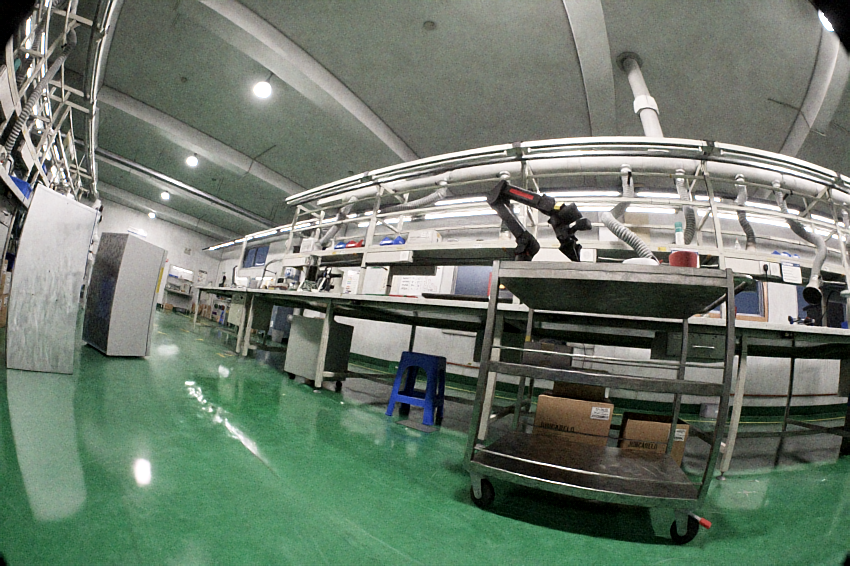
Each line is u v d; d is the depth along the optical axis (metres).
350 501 0.786
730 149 1.068
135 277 1.489
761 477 0.677
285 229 6.678
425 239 2.433
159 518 0.383
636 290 0.813
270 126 3.934
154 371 1.445
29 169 0.645
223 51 2.252
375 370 4.858
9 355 0.350
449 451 1.432
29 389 0.389
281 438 1.160
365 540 0.600
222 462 0.777
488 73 2.662
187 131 3.640
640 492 0.618
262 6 1.737
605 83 2.068
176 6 1.173
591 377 0.765
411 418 2.036
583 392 1.472
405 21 2.095
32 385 0.424
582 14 1.423
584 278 0.828
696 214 1.645
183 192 5.907
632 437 1.217
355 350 6.229
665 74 1.809
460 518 0.777
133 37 1.415
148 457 0.589
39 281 0.548
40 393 0.436
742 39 0.797
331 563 0.481
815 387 1.621
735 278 0.558
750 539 0.322
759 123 1.522
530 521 0.766
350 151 4.621
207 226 9.003
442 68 2.701
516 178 2.095
